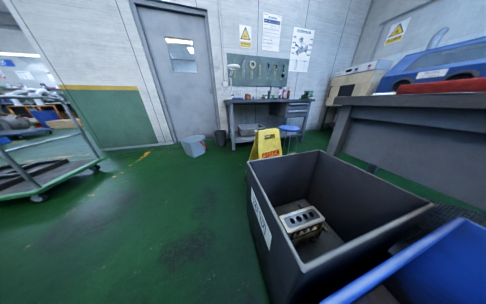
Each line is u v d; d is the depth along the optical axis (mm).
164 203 892
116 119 1735
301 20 1904
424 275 337
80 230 710
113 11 1322
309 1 1828
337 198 575
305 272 191
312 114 2790
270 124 2561
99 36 1366
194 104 2025
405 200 356
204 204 880
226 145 2039
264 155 806
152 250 611
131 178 1187
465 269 276
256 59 1934
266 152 811
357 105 502
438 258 310
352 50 2397
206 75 1900
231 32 1706
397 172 430
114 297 465
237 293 472
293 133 2085
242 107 2219
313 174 713
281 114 1897
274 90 2265
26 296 470
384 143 455
